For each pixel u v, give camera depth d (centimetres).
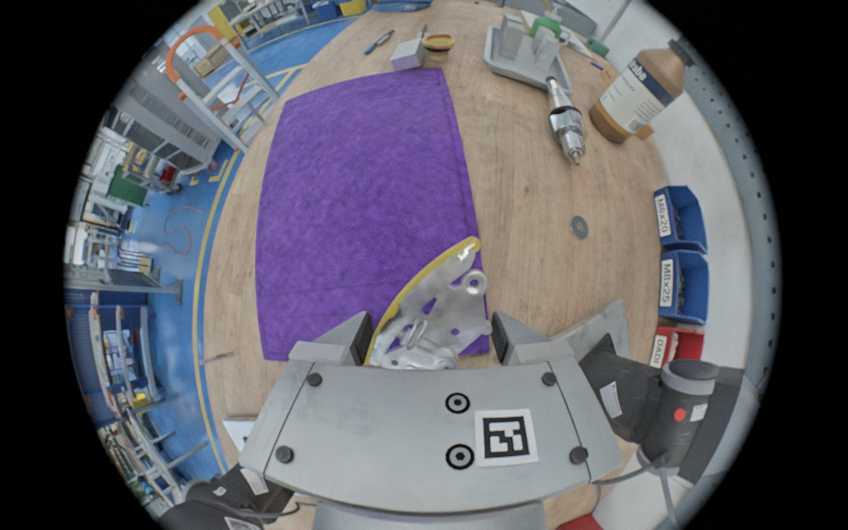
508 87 21.3
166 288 92.3
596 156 20.6
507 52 20.1
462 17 23.3
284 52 127.4
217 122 61.7
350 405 5.8
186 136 64.9
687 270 17.4
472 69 21.5
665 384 7.0
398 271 19.4
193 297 109.5
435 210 19.7
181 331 107.8
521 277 19.7
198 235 112.4
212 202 113.9
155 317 106.7
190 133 67.5
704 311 12.5
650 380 8.8
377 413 5.6
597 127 20.8
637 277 19.7
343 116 20.5
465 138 20.6
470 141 20.6
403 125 20.3
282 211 19.8
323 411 5.5
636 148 21.0
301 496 17.9
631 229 20.0
